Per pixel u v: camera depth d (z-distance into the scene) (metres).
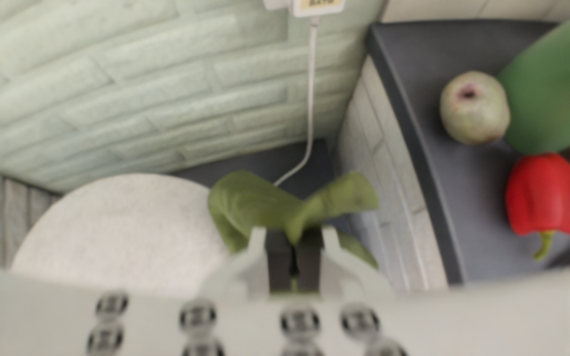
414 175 0.342
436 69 0.312
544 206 0.208
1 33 0.193
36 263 0.231
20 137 0.355
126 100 0.368
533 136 0.254
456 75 0.311
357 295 0.072
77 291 0.060
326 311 0.058
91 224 0.241
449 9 0.312
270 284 0.100
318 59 0.393
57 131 0.378
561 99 0.204
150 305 0.058
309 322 0.054
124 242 0.236
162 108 0.417
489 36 0.331
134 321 0.053
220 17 0.283
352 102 0.517
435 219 0.291
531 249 0.257
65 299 0.056
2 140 0.342
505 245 0.259
